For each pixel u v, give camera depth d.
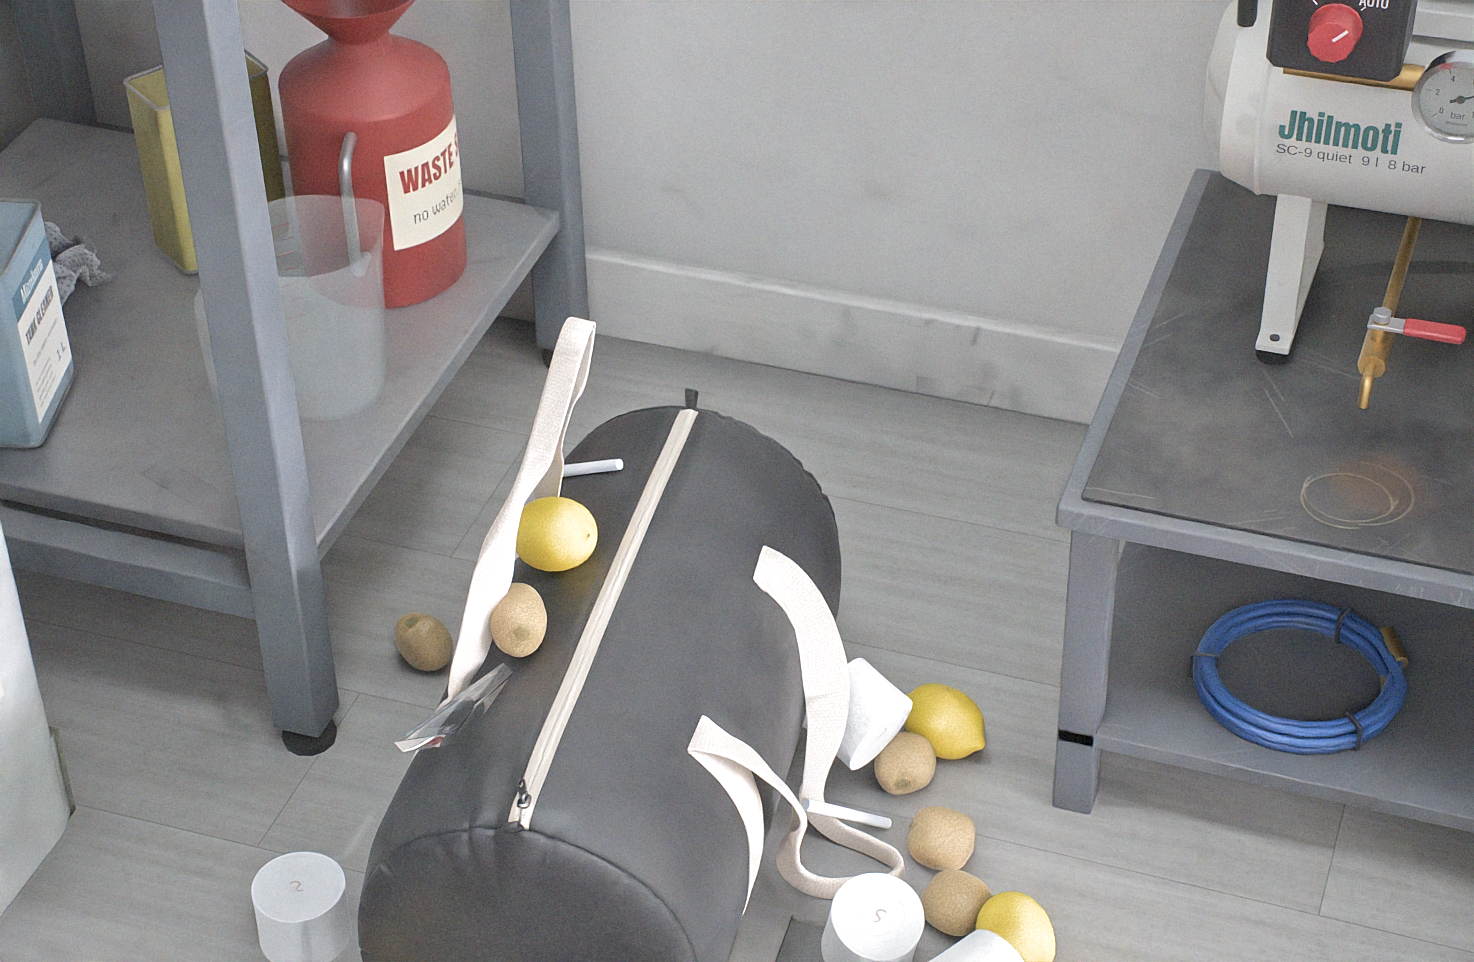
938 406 2.532
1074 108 2.329
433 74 2.277
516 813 1.793
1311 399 2.021
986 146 2.380
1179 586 2.196
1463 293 2.123
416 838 1.821
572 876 1.791
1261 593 2.188
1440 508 1.919
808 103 2.414
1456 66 1.776
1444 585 1.866
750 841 1.916
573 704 1.867
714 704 1.919
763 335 2.565
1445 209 1.939
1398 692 2.063
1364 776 2.026
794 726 2.032
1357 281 2.139
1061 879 2.066
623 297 2.594
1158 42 2.267
